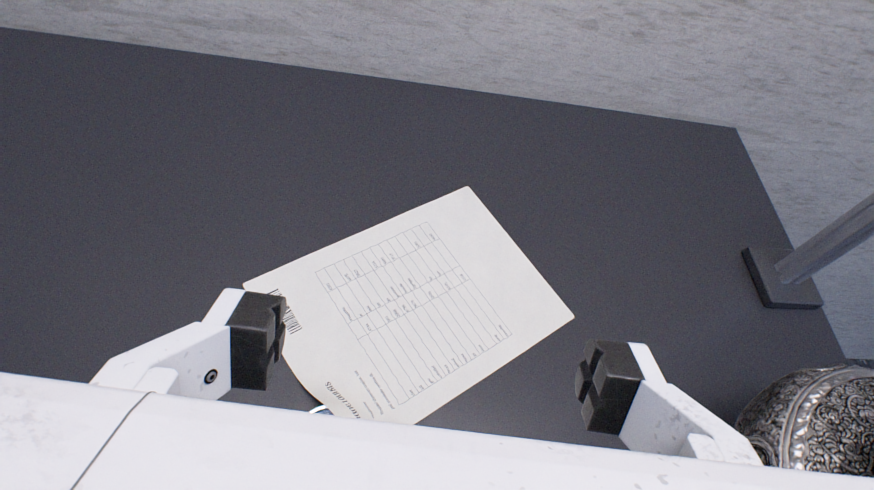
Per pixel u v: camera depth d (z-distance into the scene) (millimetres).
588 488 88
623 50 611
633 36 596
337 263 426
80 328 356
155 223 409
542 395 407
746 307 501
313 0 543
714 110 693
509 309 440
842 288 1128
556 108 591
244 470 81
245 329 124
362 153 493
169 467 79
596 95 663
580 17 573
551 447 95
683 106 685
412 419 374
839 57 631
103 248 389
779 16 582
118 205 410
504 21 573
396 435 92
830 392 330
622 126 601
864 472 294
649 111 689
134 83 476
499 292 446
